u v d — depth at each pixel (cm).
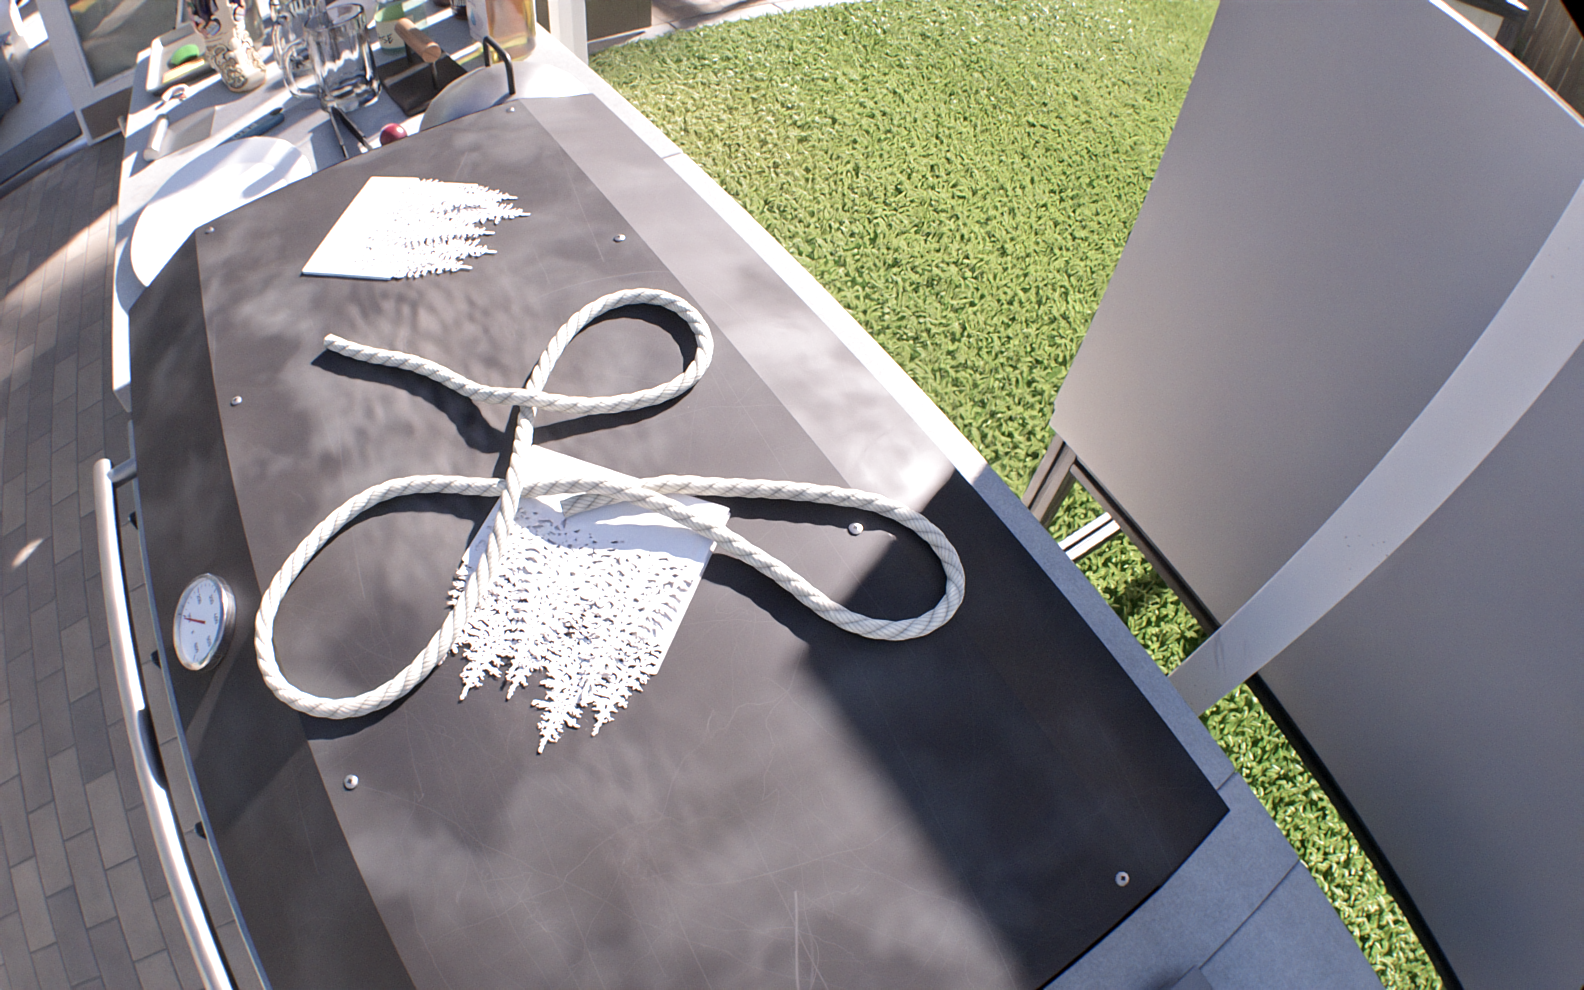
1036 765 41.4
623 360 55.1
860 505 49.0
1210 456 77.9
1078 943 36.0
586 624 44.5
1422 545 56.8
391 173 67.1
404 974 33.7
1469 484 50.3
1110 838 39.1
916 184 238.1
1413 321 50.5
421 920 35.2
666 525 47.8
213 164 90.3
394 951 34.3
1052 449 103.2
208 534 47.9
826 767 41.0
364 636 43.3
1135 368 82.6
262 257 60.7
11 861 114.1
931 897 37.5
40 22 401.9
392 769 39.4
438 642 42.2
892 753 41.6
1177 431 80.8
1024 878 38.0
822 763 41.1
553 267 60.1
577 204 64.5
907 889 37.7
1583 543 40.4
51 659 141.1
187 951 113.5
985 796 40.4
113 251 218.6
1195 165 63.9
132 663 48.0
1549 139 32.1
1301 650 74.7
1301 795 140.1
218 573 46.3
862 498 48.8
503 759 40.2
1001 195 239.9
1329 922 47.4
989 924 36.7
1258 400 69.4
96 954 108.5
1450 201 42.7
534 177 66.6
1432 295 47.8
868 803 40.1
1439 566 55.6
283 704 41.0
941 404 189.9
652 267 60.4
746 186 232.2
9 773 124.7
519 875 37.0
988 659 44.7
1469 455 36.2
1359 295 54.5
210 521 48.2
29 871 114.1
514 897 36.4
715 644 44.5
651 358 55.3
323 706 39.8
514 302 57.9
